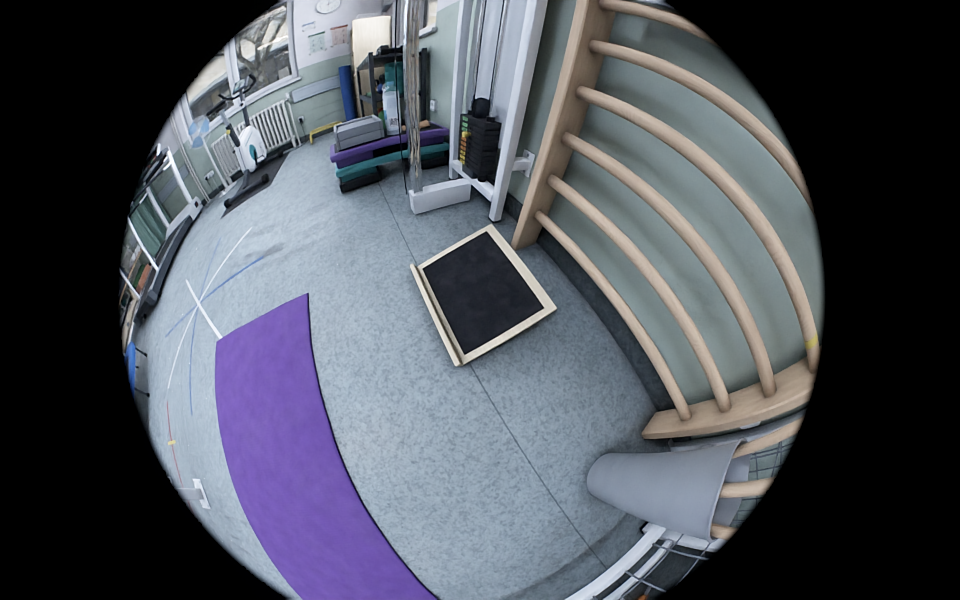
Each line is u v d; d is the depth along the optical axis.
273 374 0.449
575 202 0.492
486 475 0.405
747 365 0.183
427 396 0.503
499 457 0.432
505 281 0.593
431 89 0.939
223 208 0.963
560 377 0.554
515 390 0.530
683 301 0.365
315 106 1.402
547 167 0.495
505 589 0.176
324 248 0.731
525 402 0.513
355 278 0.669
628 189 0.404
